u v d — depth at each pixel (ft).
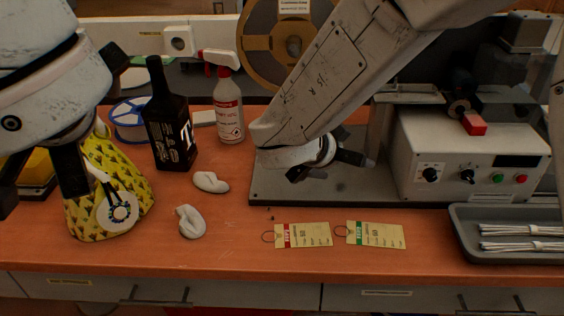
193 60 4.310
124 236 2.284
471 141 2.178
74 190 0.974
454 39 2.275
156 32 3.226
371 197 2.418
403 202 2.378
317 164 1.843
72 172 0.975
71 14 0.590
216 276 2.108
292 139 1.411
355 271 2.033
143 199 2.404
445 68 2.398
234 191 2.599
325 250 2.157
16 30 0.489
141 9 16.487
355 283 2.081
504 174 2.187
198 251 2.176
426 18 0.764
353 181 2.553
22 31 0.495
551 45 3.107
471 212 2.254
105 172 2.148
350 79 1.044
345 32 0.990
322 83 1.142
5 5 0.474
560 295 2.231
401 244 2.172
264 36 2.140
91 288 2.455
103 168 2.159
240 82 4.049
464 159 2.133
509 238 2.169
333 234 2.254
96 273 2.160
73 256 2.165
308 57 1.146
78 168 0.981
